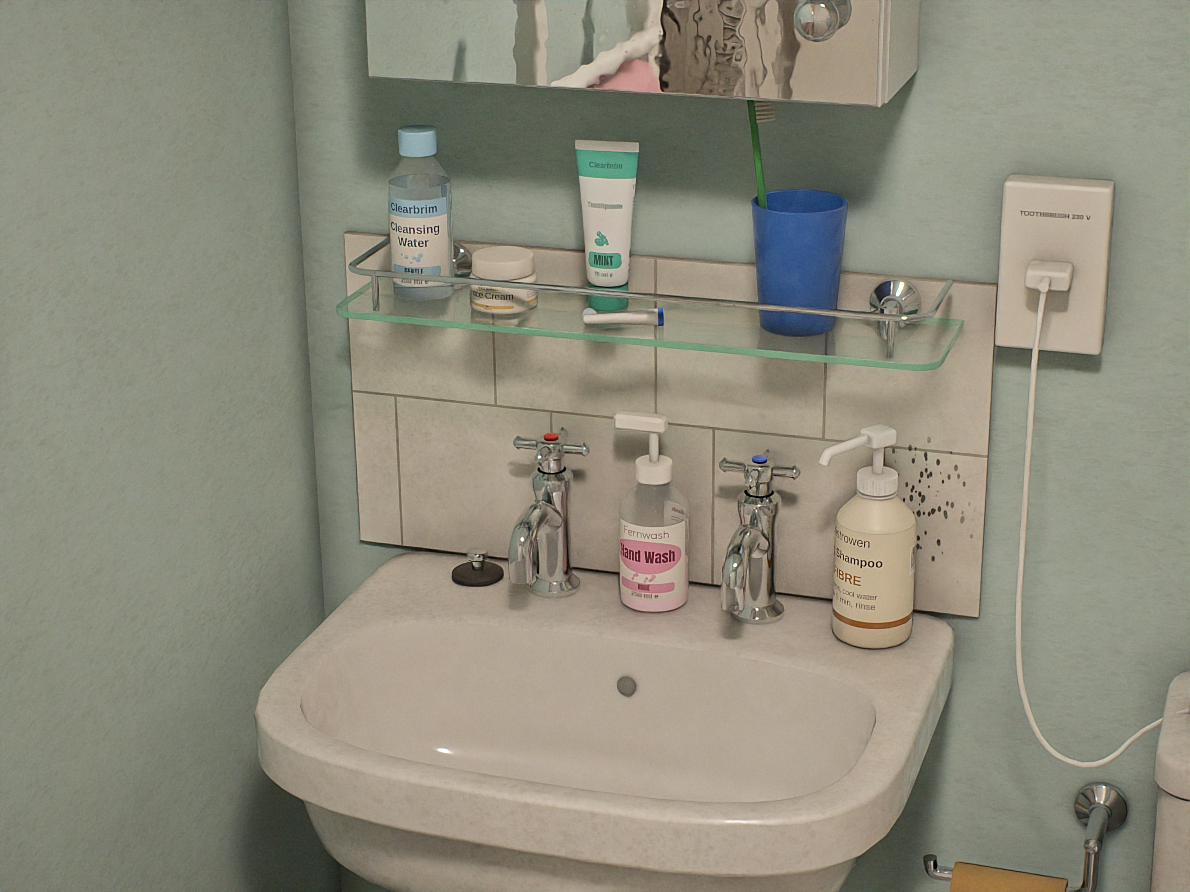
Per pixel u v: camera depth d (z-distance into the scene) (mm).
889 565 1868
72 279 1663
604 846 1667
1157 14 1731
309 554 2124
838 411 1923
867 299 1879
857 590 1880
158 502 1827
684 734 1935
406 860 1764
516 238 1969
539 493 1976
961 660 1976
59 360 1657
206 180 1849
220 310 1897
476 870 1740
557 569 2001
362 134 1980
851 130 1840
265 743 1787
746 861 1650
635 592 1966
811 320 1801
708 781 1933
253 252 1945
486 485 2057
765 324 1819
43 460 1650
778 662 1884
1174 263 1795
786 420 1941
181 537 1871
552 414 2010
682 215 1912
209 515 1916
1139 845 1984
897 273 1870
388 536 2110
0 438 1592
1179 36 1732
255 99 1919
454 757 1986
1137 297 1814
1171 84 1747
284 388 2033
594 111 1904
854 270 1881
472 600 2000
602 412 1994
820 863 1660
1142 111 1761
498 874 1735
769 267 1792
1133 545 1888
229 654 1981
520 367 2004
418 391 2045
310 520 2118
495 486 2055
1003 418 1885
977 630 1961
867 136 1837
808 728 1883
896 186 1844
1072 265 1786
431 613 1976
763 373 1932
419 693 1982
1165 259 1796
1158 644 1912
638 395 1977
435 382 2037
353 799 1733
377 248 1940
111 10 1677
